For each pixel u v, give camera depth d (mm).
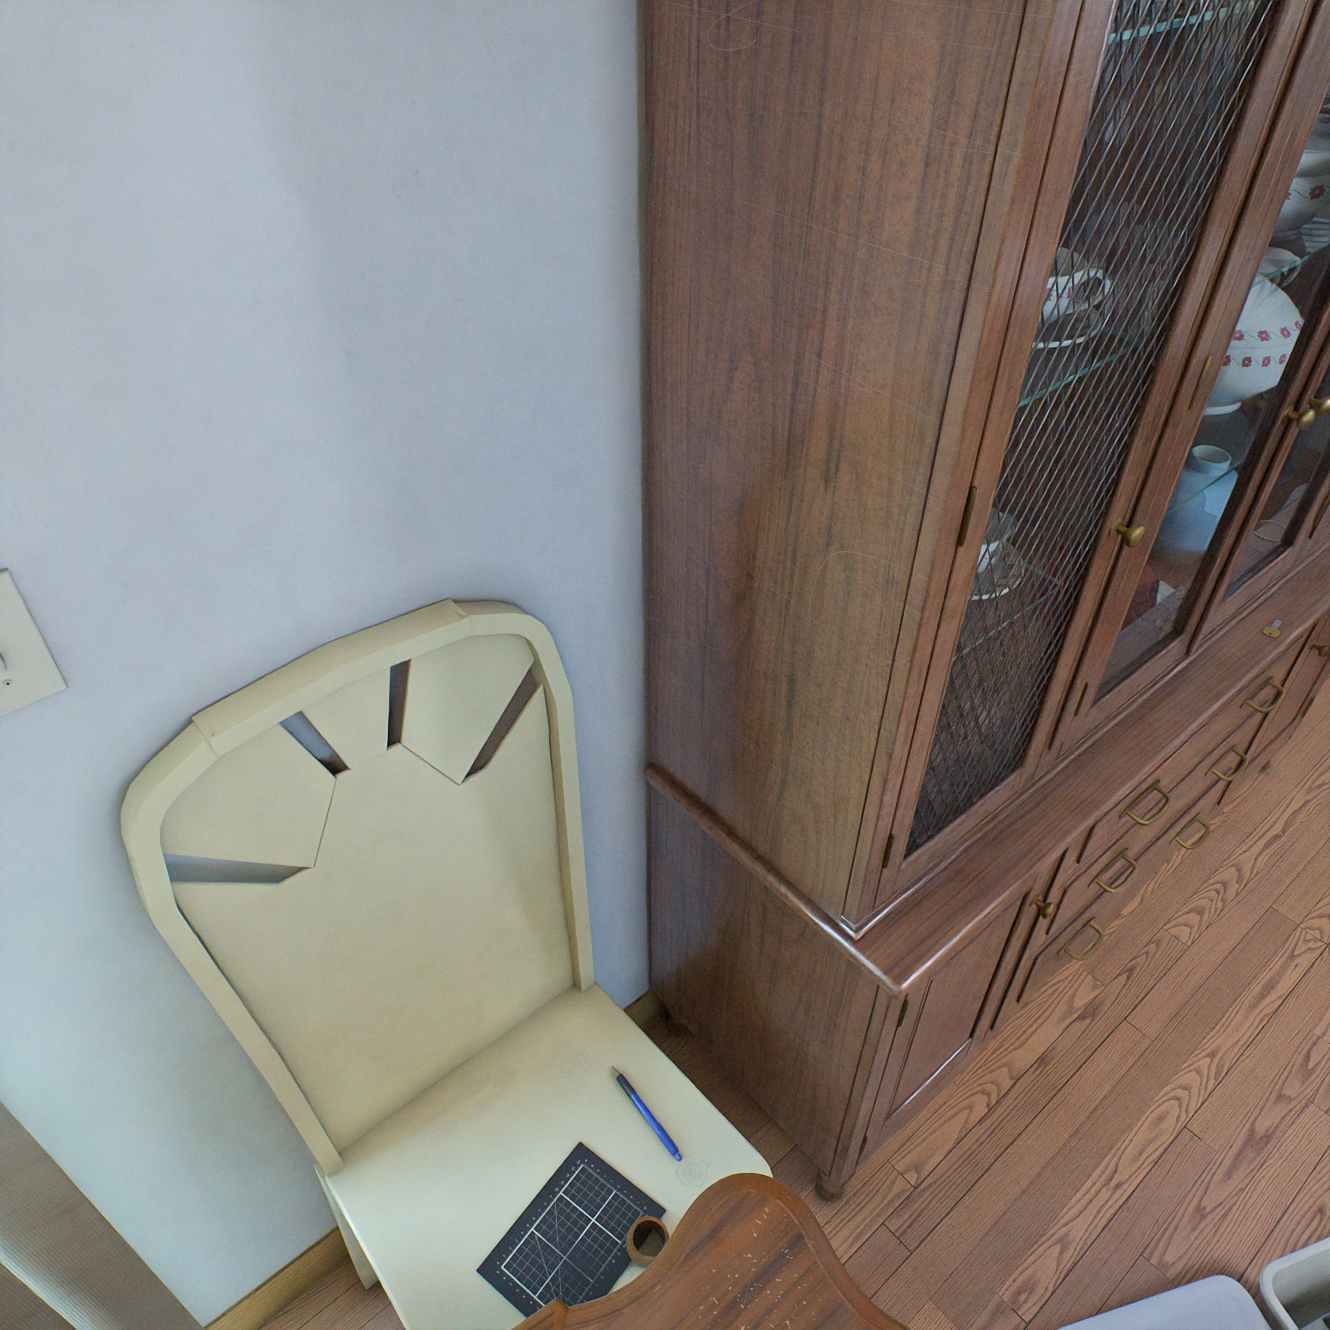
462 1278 1140
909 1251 1565
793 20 721
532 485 1021
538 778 1188
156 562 804
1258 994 1894
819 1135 1498
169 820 897
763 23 741
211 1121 1196
